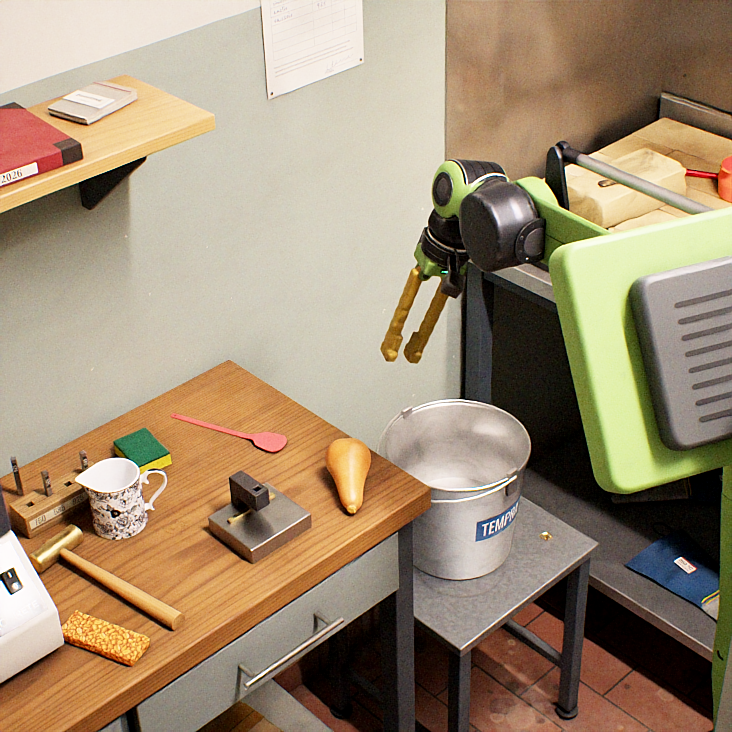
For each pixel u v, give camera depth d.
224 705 1.820
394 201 2.417
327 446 2.046
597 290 0.960
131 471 1.899
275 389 2.176
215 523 1.869
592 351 0.957
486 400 2.774
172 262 2.101
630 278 0.967
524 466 2.293
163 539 1.882
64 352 2.021
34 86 1.801
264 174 2.164
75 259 1.966
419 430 2.455
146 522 1.909
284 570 1.821
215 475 1.996
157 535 1.889
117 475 1.913
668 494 2.888
